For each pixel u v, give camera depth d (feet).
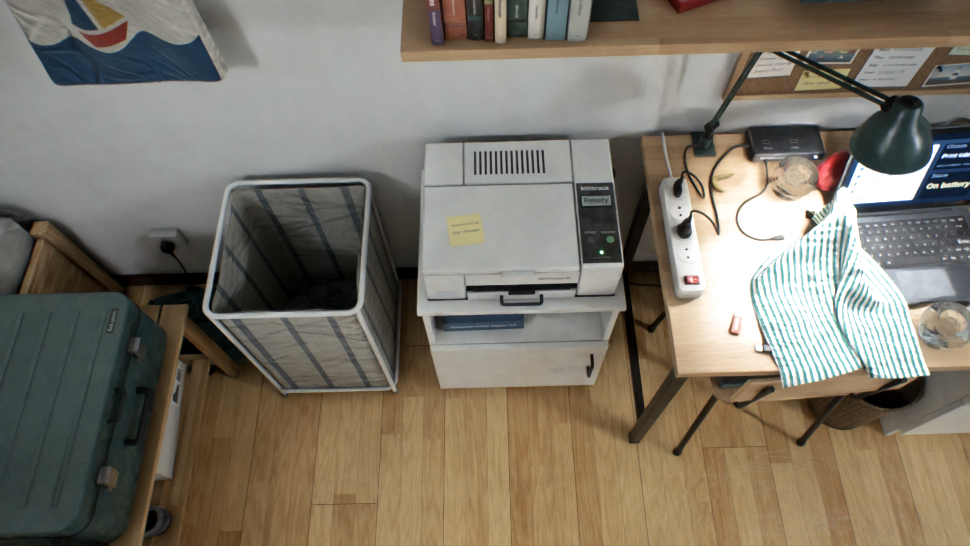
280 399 6.902
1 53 4.524
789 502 6.363
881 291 4.609
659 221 4.944
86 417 4.611
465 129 5.316
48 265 6.287
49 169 5.669
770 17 3.586
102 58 4.150
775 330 4.501
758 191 5.046
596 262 4.686
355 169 5.754
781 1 3.638
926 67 4.756
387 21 4.349
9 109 5.010
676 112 5.186
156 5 3.862
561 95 4.993
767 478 6.465
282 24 4.353
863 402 5.867
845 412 6.219
